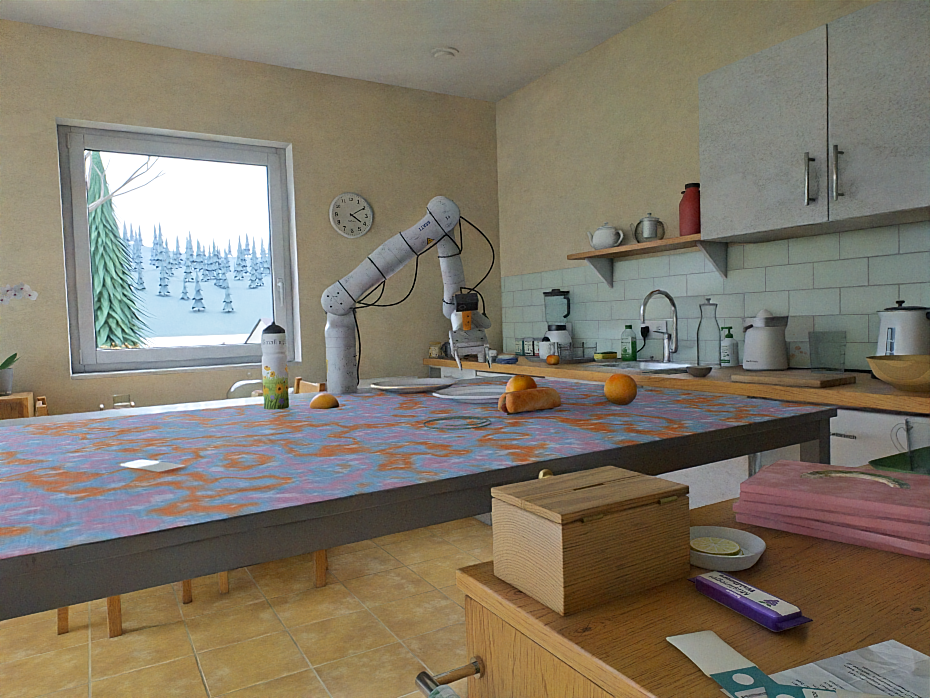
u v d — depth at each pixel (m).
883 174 1.908
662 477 2.353
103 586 0.667
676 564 0.669
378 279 1.967
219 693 1.997
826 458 1.380
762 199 2.250
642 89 3.137
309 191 3.628
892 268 2.201
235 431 1.315
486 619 0.666
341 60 3.484
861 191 1.964
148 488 0.864
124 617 2.548
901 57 1.851
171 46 3.245
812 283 2.446
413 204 3.955
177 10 2.880
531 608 0.614
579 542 0.602
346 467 0.953
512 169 4.111
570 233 3.653
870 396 1.690
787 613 0.552
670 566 0.664
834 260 2.370
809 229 2.244
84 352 3.180
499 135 4.218
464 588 0.703
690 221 2.734
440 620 2.437
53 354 3.032
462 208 4.130
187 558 0.709
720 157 2.389
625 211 3.275
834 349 2.386
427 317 4.020
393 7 2.916
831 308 2.388
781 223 2.194
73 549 0.644
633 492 0.656
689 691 0.471
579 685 0.540
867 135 1.941
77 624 2.500
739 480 2.072
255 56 3.397
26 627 2.489
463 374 3.572
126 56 3.158
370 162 3.808
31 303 2.985
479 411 1.489
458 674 0.664
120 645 2.322
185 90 3.295
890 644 0.526
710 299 2.568
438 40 3.274
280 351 1.637
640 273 3.201
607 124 3.355
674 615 0.590
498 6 2.938
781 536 0.787
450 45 3.338
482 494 0.914
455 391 1.776
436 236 1.965
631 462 1.069
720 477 2.134
